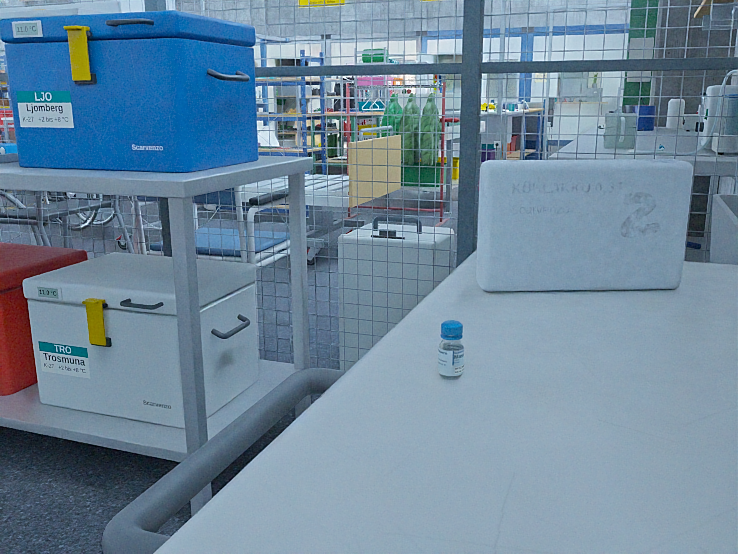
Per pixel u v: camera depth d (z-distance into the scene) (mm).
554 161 642
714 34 4301
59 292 1905
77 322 1913
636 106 3782
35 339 1981
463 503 318
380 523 304
